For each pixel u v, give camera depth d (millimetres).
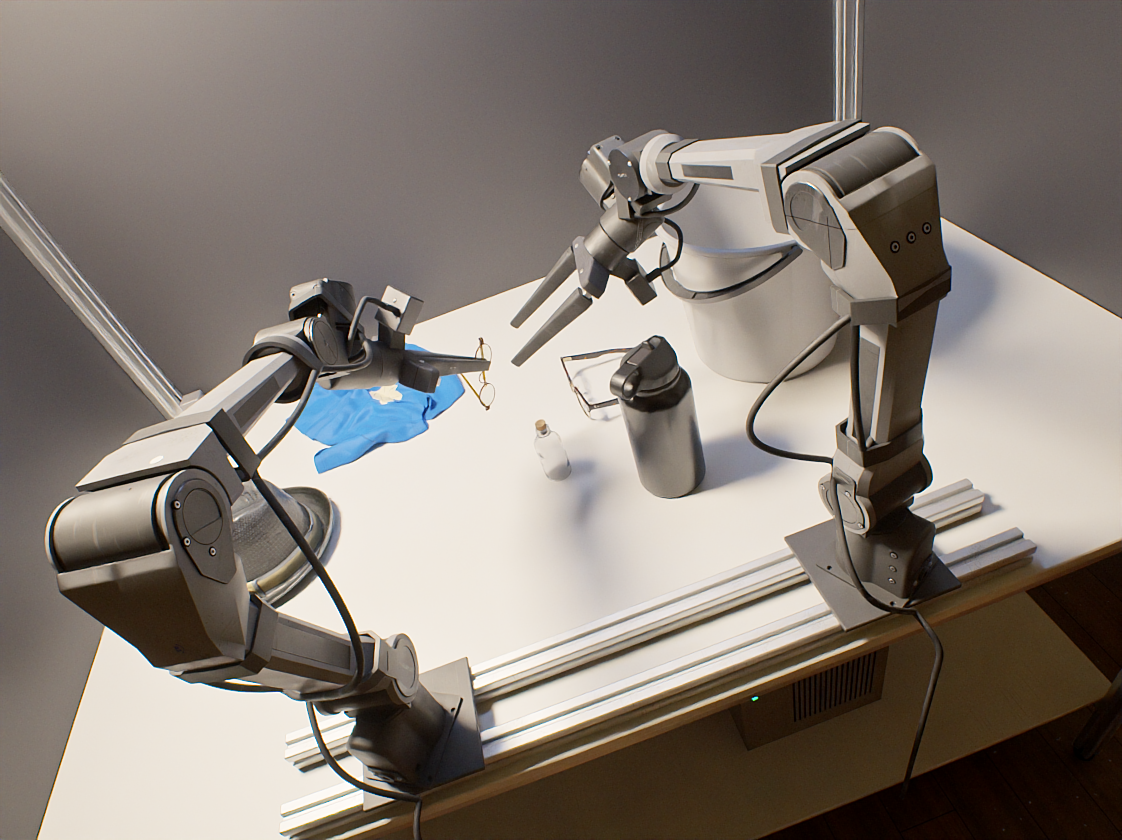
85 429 1092
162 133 1069
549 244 1355
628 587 793
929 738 1174
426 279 1337
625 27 1139
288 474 1131
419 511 981
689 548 811
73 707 868
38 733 802
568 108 1200
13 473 911
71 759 817
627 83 1197
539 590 823
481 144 1203
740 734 1257
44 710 823
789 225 478
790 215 470
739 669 673
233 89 1056
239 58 1032
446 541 924
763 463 878
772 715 1166
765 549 782
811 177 435
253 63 1041
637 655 727
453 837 1263
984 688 1209
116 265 1176
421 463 1060
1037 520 717
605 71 1176
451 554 904
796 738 1234
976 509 736
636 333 1165
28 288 1073
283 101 1084
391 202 1228
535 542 881
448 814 1297
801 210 458
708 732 1285
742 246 1076
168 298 1235
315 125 1118
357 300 1329
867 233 429
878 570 653
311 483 1096
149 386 1297
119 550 364
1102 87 802
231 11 992
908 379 503
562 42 1131
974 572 664
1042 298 965
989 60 954
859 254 438
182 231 1169
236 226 1186
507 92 1159
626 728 672
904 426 541
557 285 859
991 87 969
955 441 822
